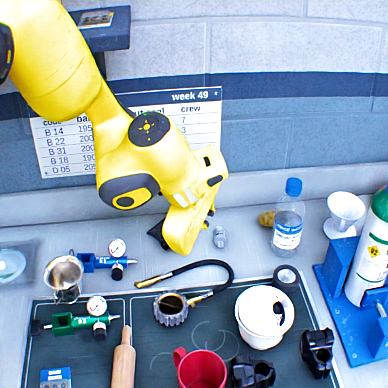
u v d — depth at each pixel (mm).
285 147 1050
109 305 855
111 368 742
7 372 718
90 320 797
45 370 728
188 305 844
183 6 816
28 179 998
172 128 658
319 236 1012
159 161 661
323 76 947
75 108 525
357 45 909
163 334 804
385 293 777
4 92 860
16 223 1031
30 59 445
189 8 820
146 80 900
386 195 698
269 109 981
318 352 752
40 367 734
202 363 690
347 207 1010
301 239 1005
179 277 917
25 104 885
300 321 823
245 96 954
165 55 873
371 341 738
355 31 887
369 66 944
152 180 689
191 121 966
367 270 768
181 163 689
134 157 658
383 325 704
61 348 770
